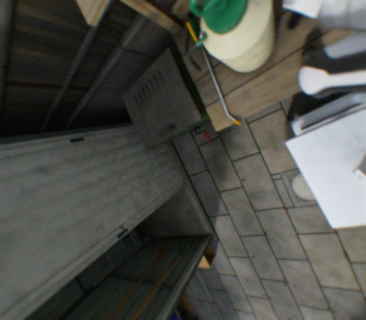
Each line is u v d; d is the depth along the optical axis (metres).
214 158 1.780
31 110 1.168
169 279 1.744
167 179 1.851
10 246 0.823
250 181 1.644
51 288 0.903
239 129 1.550
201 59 0.729
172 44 1.130
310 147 0.634
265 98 0.645
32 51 0.769
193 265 1.706
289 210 1.532
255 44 0.421
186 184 2.093
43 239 0.925
